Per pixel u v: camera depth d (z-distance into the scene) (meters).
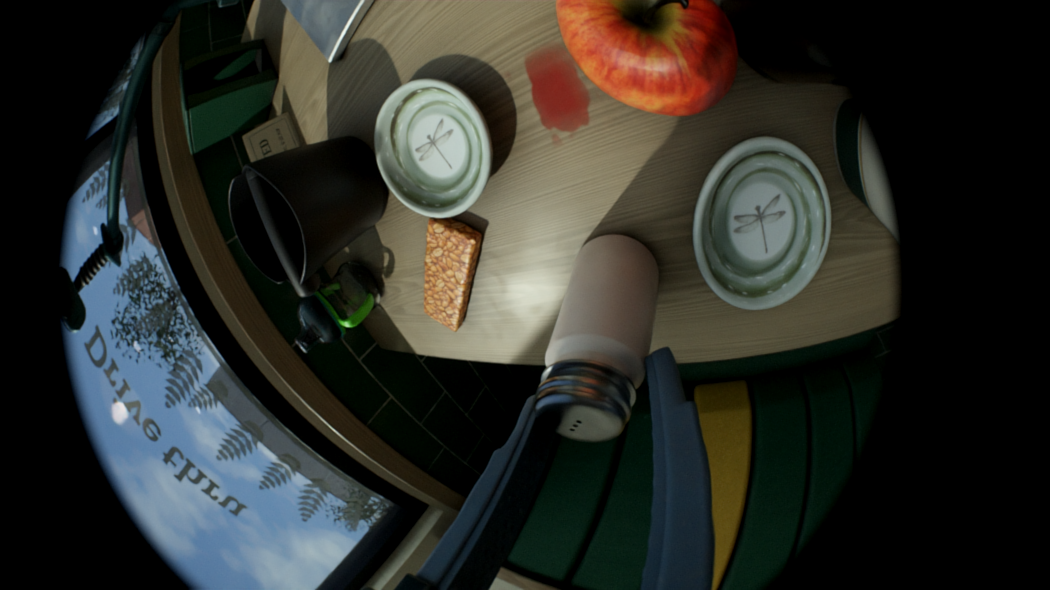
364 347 0.441
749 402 0.324
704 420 0.377
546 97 0.115
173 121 0.140
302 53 0.156
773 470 0.171
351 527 0.387
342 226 0.184
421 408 0.511
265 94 0.198
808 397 0.196
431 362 0.551
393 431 0.451
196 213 0.215
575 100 0.109
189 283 0.238
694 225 0.096
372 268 0.309
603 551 0.286
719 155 0.083
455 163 0.161
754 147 0.056
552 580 0.277
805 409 0.185
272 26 0.137
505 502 0.065
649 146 0.104
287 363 0.320
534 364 0.258
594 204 0.140
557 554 0.326
